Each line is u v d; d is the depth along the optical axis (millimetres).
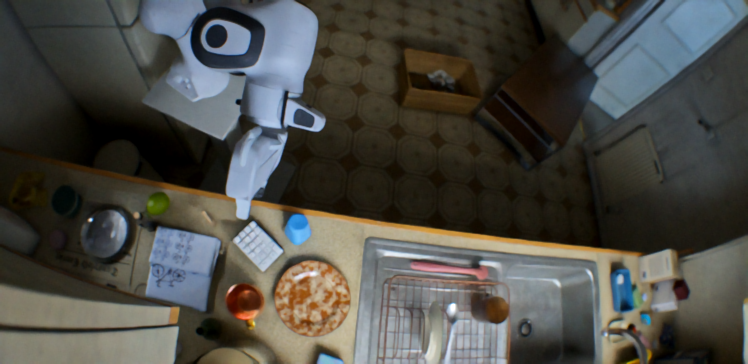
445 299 884
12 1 550
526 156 2392
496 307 894
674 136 1681
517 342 1046
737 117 1165
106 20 742
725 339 749
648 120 1926
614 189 2158
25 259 214
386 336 733
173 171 1697
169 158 1678
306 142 1980
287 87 417
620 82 2618
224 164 1442
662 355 974
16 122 787
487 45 2839
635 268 1111
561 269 1031
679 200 1597
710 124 1380
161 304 263
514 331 1060
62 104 1070
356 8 2599
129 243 720
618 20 2217
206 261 751
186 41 708
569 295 1120
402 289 868
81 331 126
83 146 1298
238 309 735
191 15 650
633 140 2017
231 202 842
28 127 867
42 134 967
